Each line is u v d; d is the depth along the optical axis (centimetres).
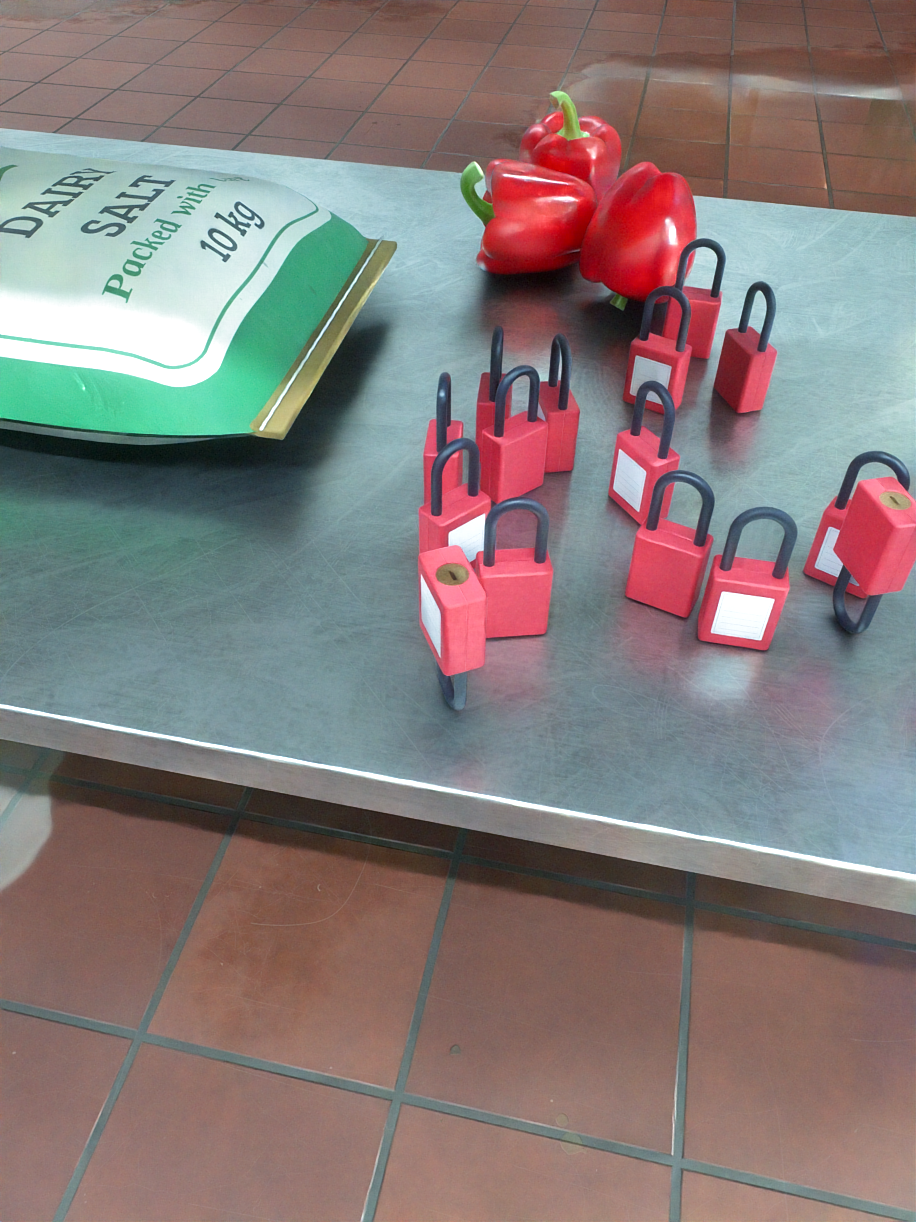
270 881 64.2
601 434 66.4
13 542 57.6
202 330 60.2
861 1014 58.5
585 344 75.0
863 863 43.1
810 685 50.5
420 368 72.1
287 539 58.2
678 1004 58.7
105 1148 52.7
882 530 47.2
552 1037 57.2
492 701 49.4
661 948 61.2
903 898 43.7
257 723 48.2
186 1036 57.0
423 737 47.8
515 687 50.1
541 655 51.8
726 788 45.9
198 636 52.4
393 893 63.7
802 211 93.5
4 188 67.5
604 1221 50.6
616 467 59.6
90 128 162.4
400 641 52.3
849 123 169.5
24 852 65.4
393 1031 57.3
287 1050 56.5
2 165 71.9
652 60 193.9
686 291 71.6
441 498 52.0
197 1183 51.5
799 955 61.0
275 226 68.7
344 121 166.6
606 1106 54.6
